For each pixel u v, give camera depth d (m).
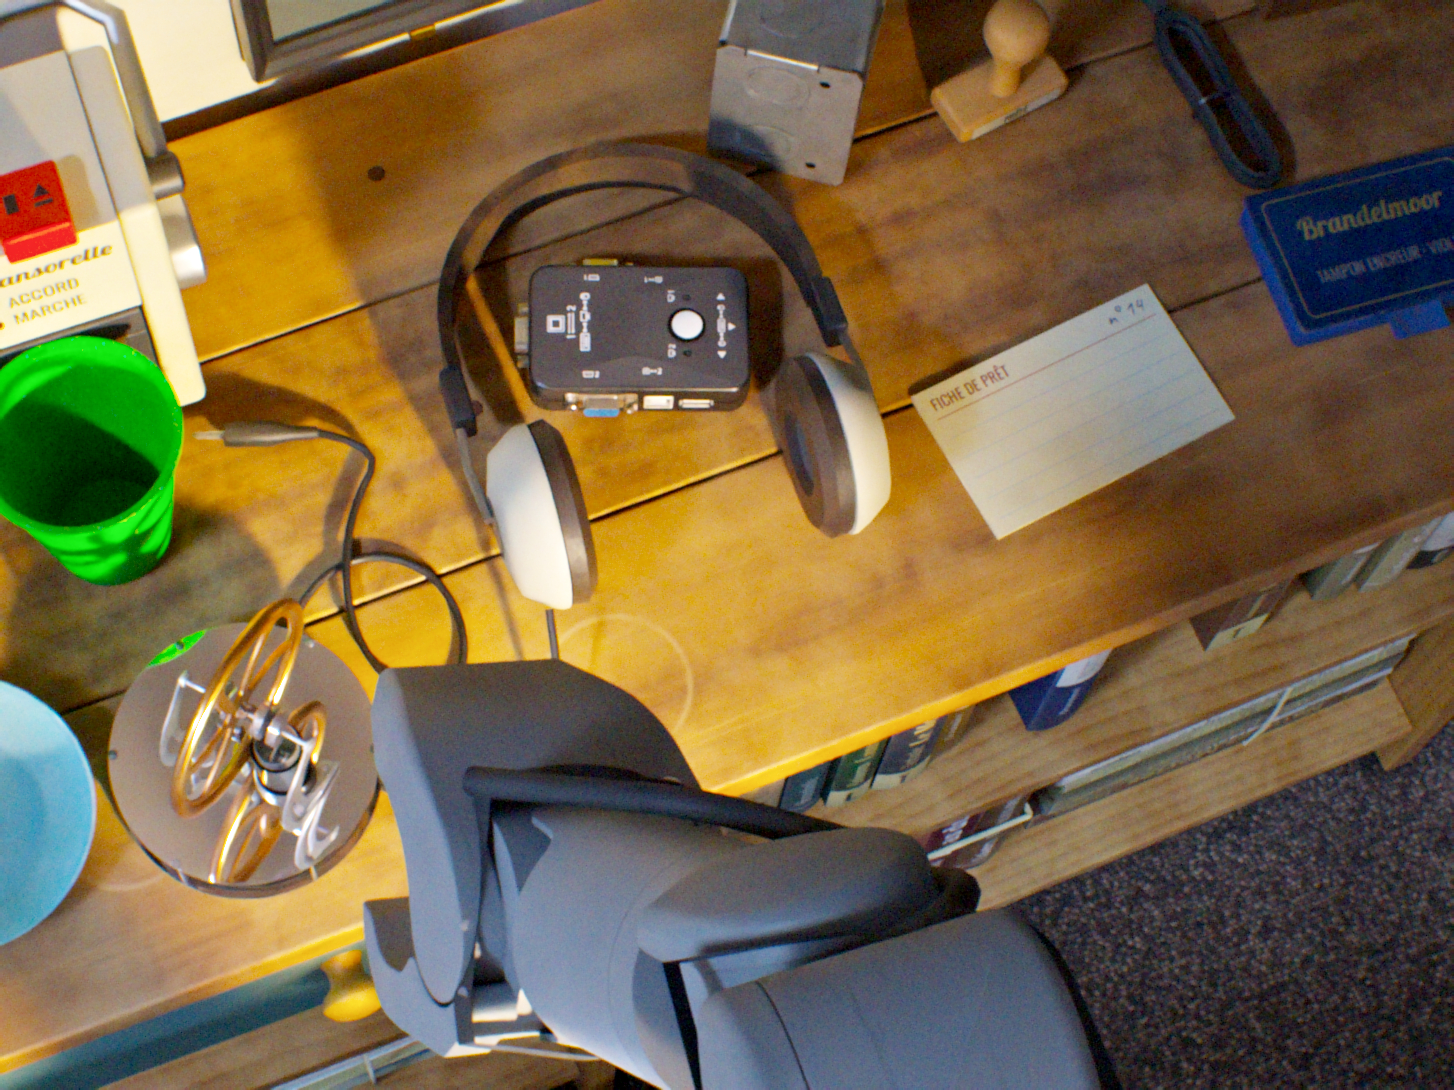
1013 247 1.203
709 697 1.113
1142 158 1.225
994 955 0.526
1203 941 1.828
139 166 0.994
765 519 1.145
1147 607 1.141
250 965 1.059
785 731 1.110
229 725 1.004
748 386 1.150
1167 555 1.150
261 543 1.127
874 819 1.436
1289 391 1.184
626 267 1.161
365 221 1.188
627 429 1.157
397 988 0.759
